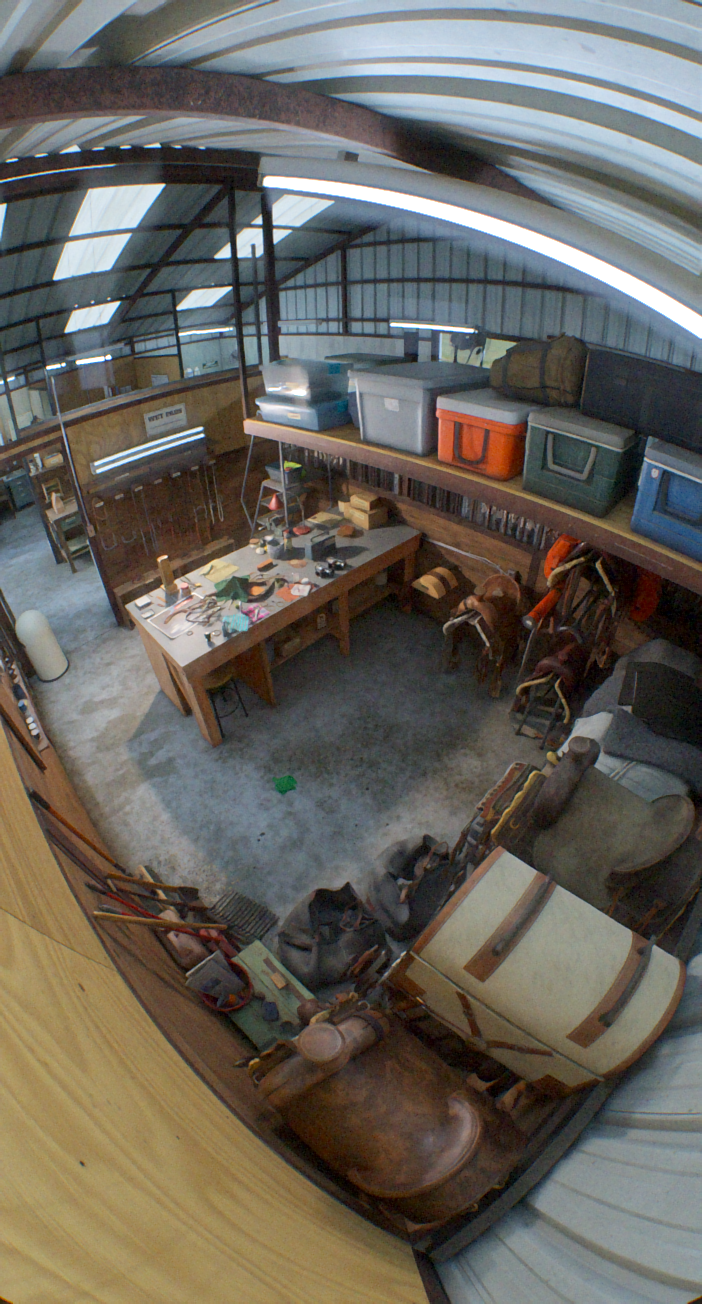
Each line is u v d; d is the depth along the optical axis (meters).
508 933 0.853
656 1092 0.485
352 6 0.101
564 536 2.964
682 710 1.959
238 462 4.962
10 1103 0.221
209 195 3.804
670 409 1.538
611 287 2.081
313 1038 0.711
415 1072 0.797
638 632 3.121
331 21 0.127
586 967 0.781
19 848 1.023
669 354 4.104
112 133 0.610
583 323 4.691
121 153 0.835
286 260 6.712
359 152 0.852
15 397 7.132
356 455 2.688
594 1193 0.291
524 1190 0.429
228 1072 1.039
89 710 3.792
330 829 2.970
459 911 0.954
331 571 3.680
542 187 0.650
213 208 3.942
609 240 0.427
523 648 4.057
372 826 2.983
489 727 3.630
